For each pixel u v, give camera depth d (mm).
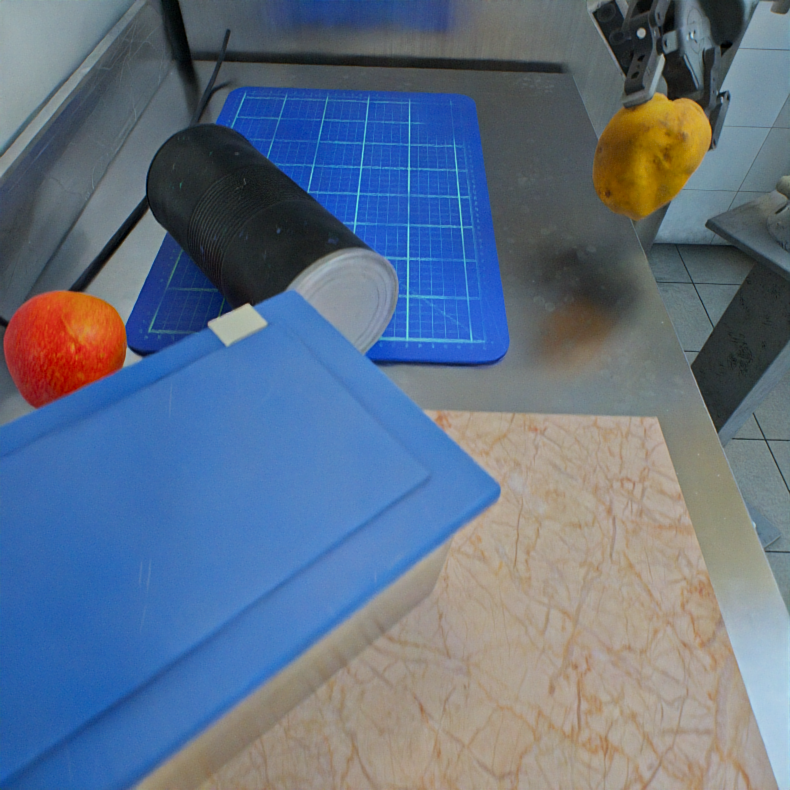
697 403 425
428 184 592
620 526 359
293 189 411
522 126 685
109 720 185
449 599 328
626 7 509
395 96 715
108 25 656
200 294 479
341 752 280
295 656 203
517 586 334
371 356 440
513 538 352
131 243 527
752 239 761
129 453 244
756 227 778
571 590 333
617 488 376
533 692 299
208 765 249
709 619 325
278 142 638
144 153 626
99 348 373
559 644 314
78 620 201
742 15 451
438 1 738
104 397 267
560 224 562
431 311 473
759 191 1811
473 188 590
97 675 190
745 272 1878
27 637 197
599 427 407
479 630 318
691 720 293
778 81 1561
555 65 794
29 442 250
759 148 1705
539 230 555
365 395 271
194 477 238
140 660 194
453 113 691
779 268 731
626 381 437
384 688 298
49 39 547
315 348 289
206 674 194
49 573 211
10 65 494
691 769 279
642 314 484
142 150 629
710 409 987
